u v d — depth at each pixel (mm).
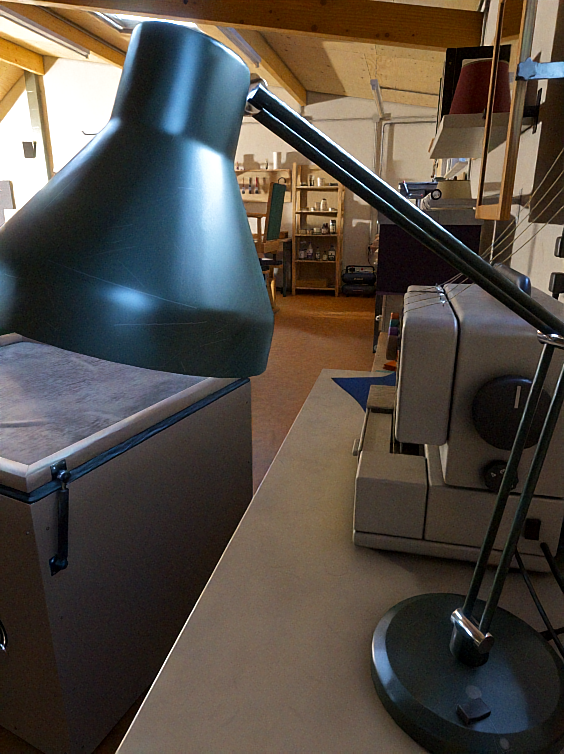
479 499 550
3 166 8283
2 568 980
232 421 1476
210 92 212
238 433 1518
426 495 564
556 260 1240
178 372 197
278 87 7018
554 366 493
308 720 406
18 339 1896
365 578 564
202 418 1332
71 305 183
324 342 4732
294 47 5005
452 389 527
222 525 1506
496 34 1463
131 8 3369
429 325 511
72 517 973
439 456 626
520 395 481
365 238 7345
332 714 411
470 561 575
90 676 1078
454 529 567
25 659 1038
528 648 440
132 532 1139
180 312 193
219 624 501
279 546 618
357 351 4426
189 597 1394
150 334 189
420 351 517
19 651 1040
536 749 364
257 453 2544
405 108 6746
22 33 6399
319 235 7113
